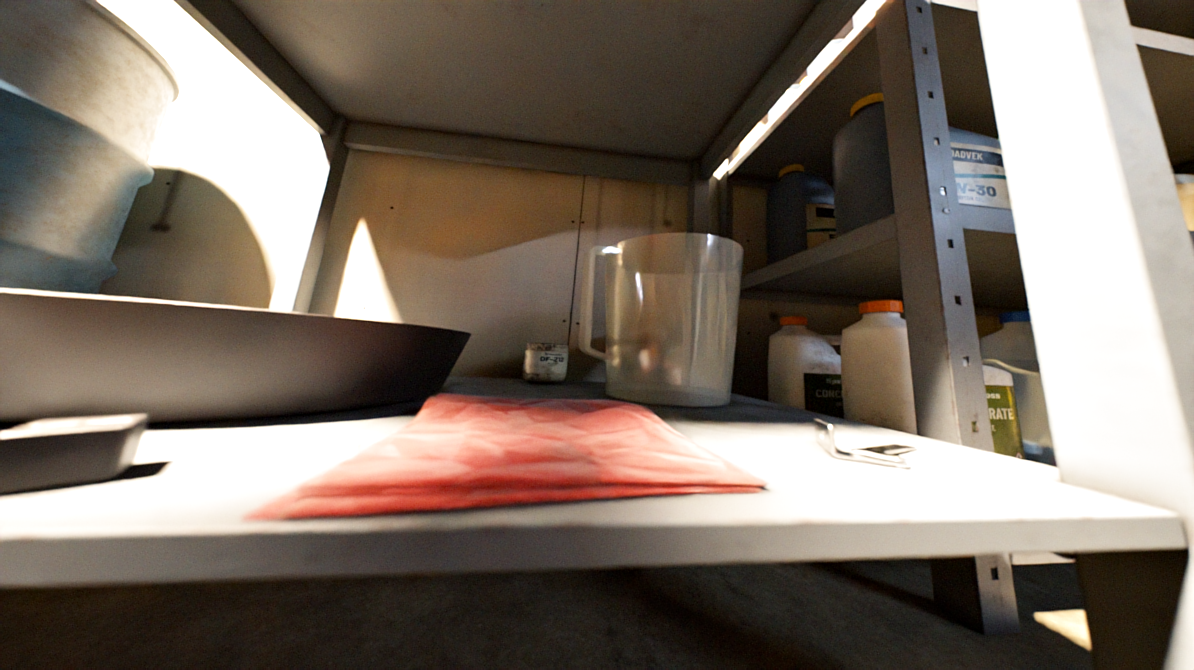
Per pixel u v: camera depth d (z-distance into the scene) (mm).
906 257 333
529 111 597
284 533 91
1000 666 222
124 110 446
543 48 472
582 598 266
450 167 701
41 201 381
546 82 531
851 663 219
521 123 630
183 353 184
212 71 671
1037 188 181
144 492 108
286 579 272
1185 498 131
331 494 106
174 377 184
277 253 625
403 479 118
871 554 111
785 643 232
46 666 193
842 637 239
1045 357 172
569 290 687
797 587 291
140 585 258
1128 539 125
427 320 639
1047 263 175
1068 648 239
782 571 312
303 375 218
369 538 93
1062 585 311
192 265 602
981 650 234
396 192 676
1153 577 136
